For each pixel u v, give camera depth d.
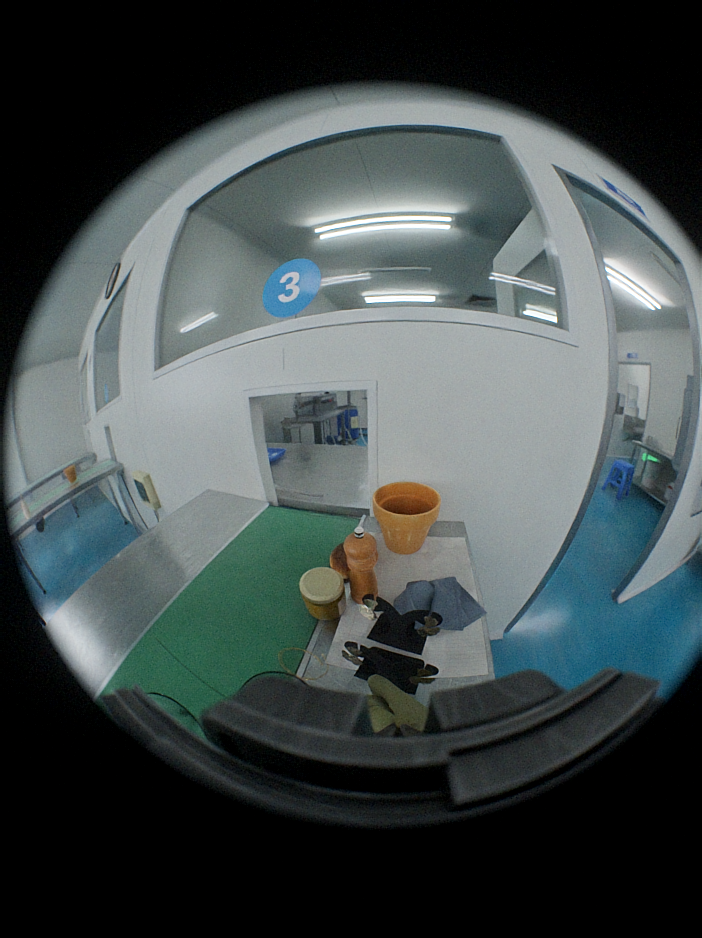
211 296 1.017
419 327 0.411
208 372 0.521
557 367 0.377
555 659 0.482
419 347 0.427
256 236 1.061
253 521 0.529
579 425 0.409
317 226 1.128
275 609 0.287
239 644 0.203
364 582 0.301
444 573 0.384
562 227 0.206
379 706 0.068
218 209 0.517
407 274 2.259
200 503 0.583
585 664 0.361
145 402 0.627
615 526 1.253
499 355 0.401
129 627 0.113
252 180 0.376
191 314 0.908
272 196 0.613
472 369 0.423
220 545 0.418
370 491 0.558
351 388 0.477
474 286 2.370
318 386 0.486
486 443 0.473
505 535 0.548
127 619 0.124
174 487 0.759
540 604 0.840
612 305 0.257
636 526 1.125
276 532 0.495
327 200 0.805
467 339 0.402
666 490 1.092
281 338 0.460
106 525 1.002
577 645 0.492
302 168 0.407
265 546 0.441
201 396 0.555
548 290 1.816
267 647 0.213
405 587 0.357
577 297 0.293
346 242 1.476
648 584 0.519
